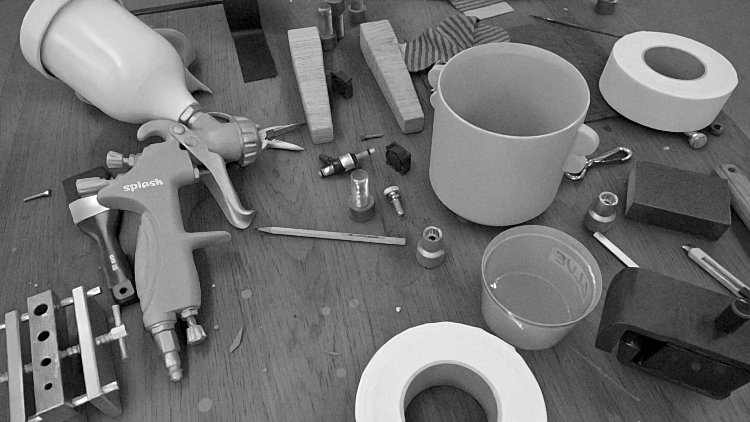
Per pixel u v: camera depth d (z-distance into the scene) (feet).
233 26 2.756
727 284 1.856
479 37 2.758
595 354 1.729
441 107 1.756
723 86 2.225
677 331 1.421
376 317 1.824
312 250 1.998
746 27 7.080
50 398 1.473
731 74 2.289
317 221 2.081
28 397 1.543
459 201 1.938
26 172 2.270
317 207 2.124
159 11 4.961
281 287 1.903
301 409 1.638
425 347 1.567
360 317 1.825
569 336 1.768
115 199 1.861
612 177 2.191
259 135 2.146
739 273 1.903
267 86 2.590
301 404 1.648
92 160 2.306
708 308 1.459
